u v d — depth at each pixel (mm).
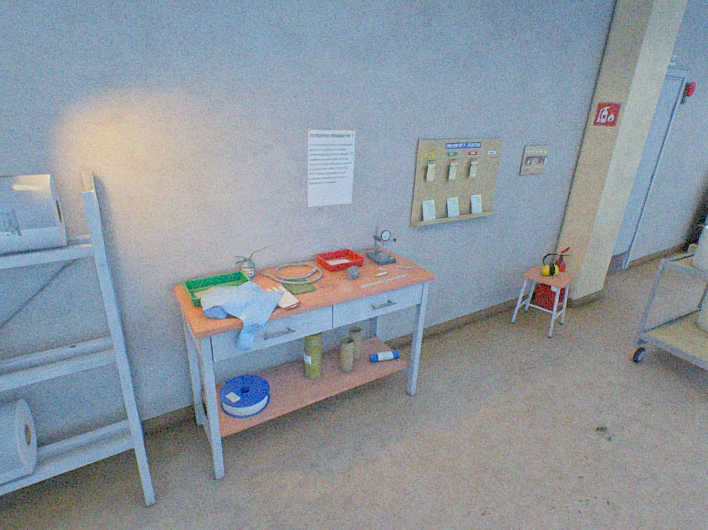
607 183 3353
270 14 1821
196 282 1947
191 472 1970
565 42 2920
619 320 3579
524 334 3297
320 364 2324
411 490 1921
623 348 3153
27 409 1712
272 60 1892
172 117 1751
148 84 1665
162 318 2024
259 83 1895
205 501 1831
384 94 2270
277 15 1838
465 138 2712
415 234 2763
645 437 2290
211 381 1738
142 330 1991
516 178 3141
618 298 4006
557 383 2717
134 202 1783
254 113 1928
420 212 2700
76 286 1772
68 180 1630
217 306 1687
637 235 4657
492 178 2971
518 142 3012
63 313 1780
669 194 4748
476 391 2611
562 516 1824
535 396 2585
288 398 2169
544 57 2856
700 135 4659
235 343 1739
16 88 1457
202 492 1872
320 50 1996
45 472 1653
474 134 2744
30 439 1666
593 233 3511
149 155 1753
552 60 2910
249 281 1915
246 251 2144
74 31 1489
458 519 1793
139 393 2091
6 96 1450
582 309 3754
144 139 1723
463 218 2857
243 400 2042
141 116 1689
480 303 3446
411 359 2468
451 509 1837
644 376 2824
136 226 1820
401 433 2253
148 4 1578
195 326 1638
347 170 2306
